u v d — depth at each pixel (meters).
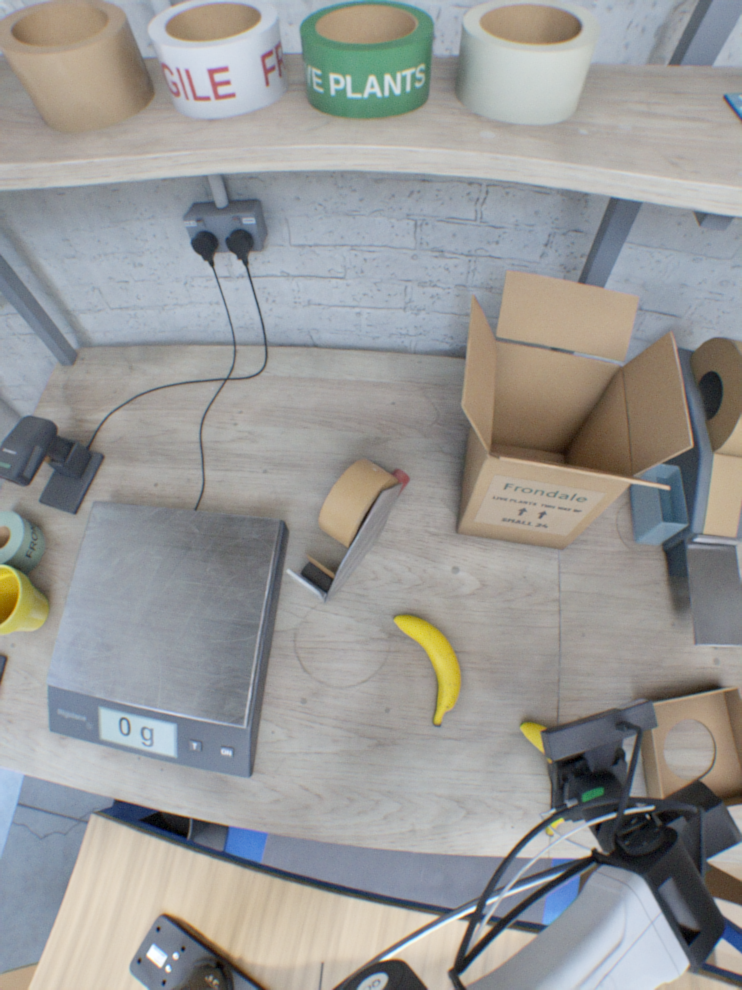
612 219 0.509
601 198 0.578
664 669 0.644
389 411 0.825
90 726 0.604
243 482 0.780
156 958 0.484
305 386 0.850
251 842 1.189
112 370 0.886
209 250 0.672
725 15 0.334
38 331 0.799
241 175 0.609
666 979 0.275
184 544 0.677
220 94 0.315
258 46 0.299
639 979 0.272
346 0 0.412
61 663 0.610
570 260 0.687
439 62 0.365
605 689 0.639
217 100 0.319
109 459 0.806
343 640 0.680
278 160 0.316
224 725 0.591
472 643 0.673
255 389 0.851
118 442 0.819
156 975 0.477
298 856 1.092
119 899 0.516
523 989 0.262
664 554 0.713
